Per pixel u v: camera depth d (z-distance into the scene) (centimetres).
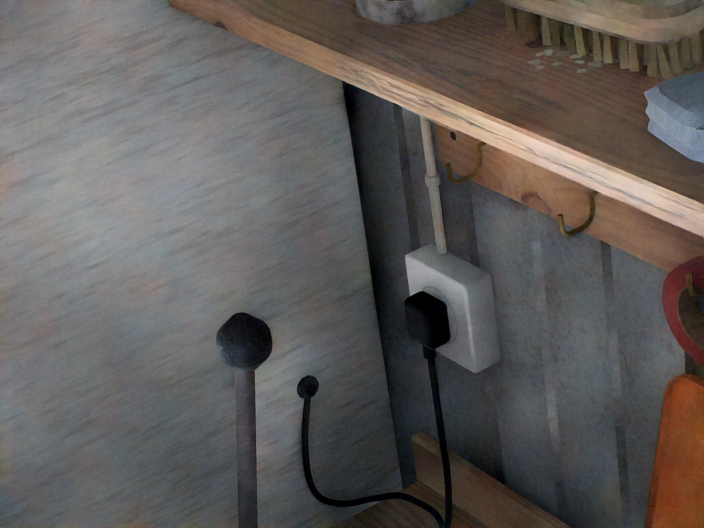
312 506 172.6
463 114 113.1
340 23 127.6
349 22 127.6
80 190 147.5
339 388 170.0
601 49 115.8
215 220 156.1
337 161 161.7
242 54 152.5
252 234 158.8
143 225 152.1
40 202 145.8
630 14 111.2
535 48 119.2
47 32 141.4
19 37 140.2
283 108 156.6
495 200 149.5
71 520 157.1
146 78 147.9
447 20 125.5
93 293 151.3
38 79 142.3
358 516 169.8
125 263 152.2
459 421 167.9
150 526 162.2
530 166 140.4
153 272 154.1
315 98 158.2
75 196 147.5
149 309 155.0
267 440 166.9
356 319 168.6
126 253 152.0
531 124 109.2
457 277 154.1
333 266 165.1
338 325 167.6
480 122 111.9
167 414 159.5
